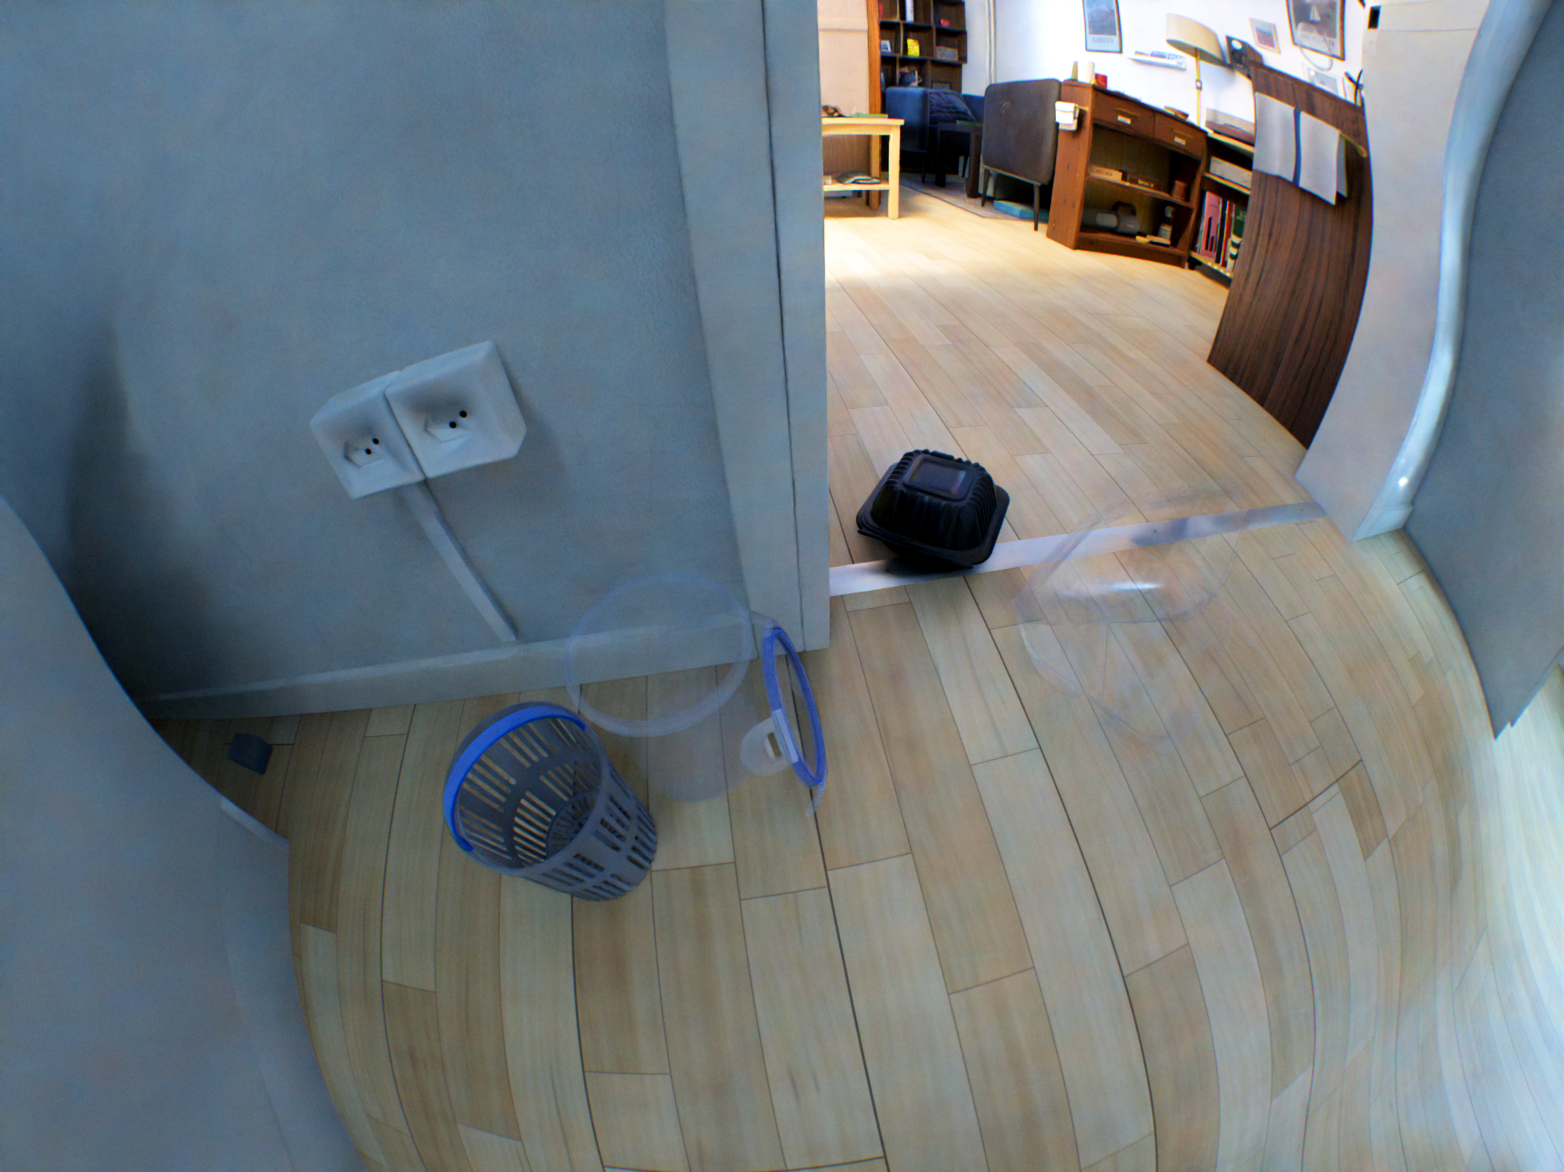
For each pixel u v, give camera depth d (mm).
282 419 235
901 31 2490
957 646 504
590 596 421
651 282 251
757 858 380
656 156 201
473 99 147
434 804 400
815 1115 248
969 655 496
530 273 230
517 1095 237
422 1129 177
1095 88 1128
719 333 268
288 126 83
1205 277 1679
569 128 178
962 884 358
